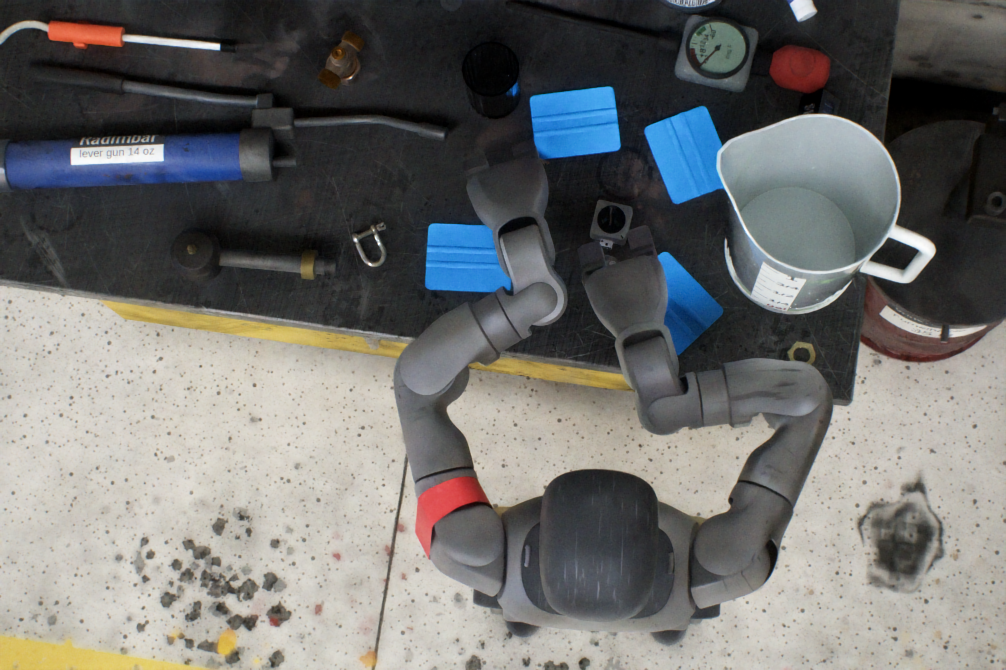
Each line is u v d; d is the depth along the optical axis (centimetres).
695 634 289.5
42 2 218.8
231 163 208.1
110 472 299.5
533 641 290.7
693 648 289.1
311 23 216.4
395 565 294.2
